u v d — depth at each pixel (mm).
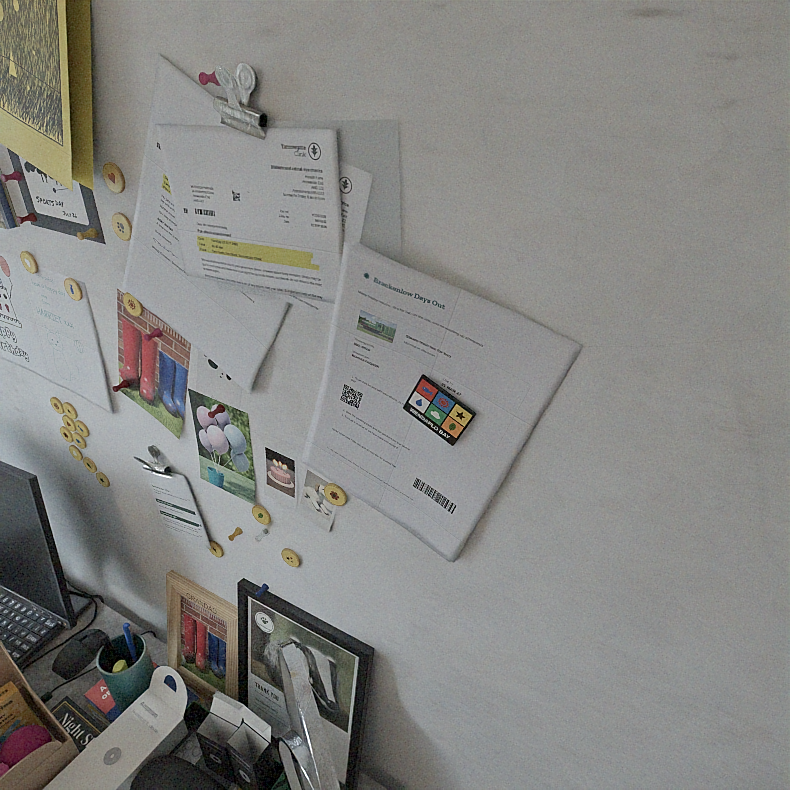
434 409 519
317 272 512
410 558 649
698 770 573
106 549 1123
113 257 668
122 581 1161
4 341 911
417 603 683
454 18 366
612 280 393
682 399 407
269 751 820
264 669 914
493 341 459
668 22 313
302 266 518
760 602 450
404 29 385
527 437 487
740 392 385
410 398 528
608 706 597
